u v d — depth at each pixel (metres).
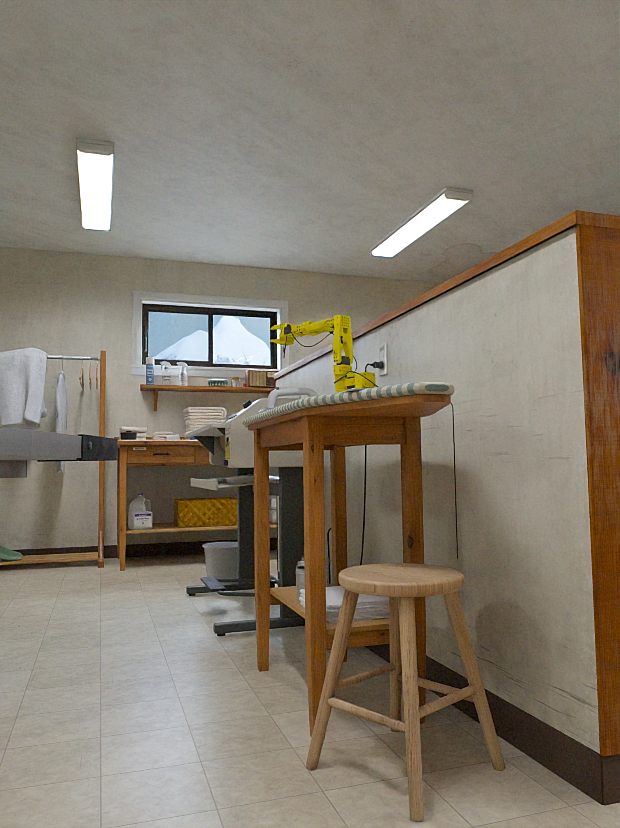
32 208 4.304
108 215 4.290
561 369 1.453
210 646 2.533
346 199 4.235
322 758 1.545
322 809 1.313
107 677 2.168
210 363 5.563
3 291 5.009
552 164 3.770
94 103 3.076
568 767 1.407
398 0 2.419
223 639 2.634
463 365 1.849
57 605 3.332
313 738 1.493
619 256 1.426
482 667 1.737
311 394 2.526
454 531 1.885
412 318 2.156
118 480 5.087
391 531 2.292
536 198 4.254
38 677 2.175
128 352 5.261
